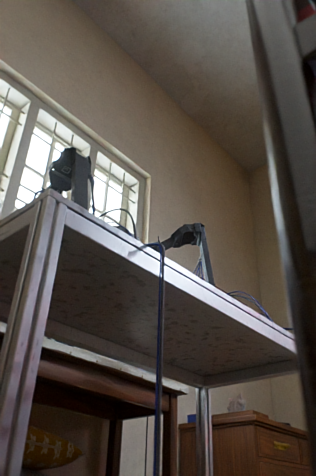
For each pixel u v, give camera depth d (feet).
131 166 9.204
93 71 9.100
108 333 4.210
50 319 3.921
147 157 9.585
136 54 10.475
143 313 3.783
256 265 12.031
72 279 3.270
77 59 8.806
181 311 3.725
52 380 4.436
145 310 3.728
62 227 2.407
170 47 10.298
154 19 9.732
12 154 7.042
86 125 8.296
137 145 9.437
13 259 3.034
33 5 8.297
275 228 12.222
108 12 9.620
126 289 3.394
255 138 12.643
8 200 6.504
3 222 2.672
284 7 1.293
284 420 9.793
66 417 5.824
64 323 4.015
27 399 1.908
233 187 12.646
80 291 3.442
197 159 11.459
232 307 3.543
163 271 2.758
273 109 1.100
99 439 6.108
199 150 11.734
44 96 7.751
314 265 0.836
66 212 2.480
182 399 7.740
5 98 7.218
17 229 2.507
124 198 9.214
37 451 3.935
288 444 6.783
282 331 4.078
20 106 7.704
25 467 4.038
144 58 10.559
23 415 1.868
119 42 10.225
